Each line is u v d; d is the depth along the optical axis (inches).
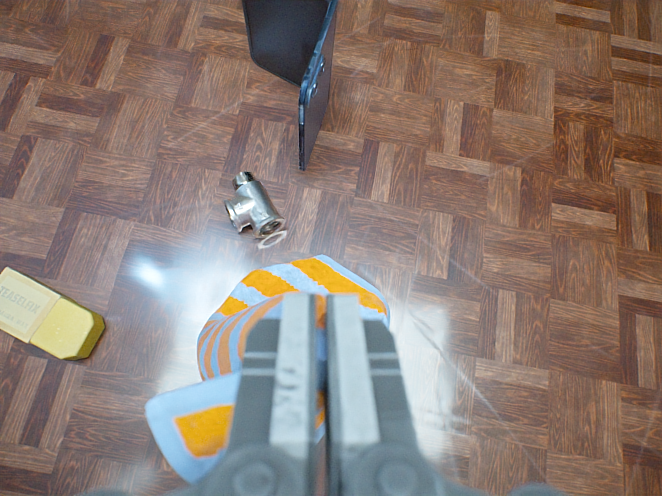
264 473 2.20
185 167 15.80
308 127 13.71
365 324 3.57
